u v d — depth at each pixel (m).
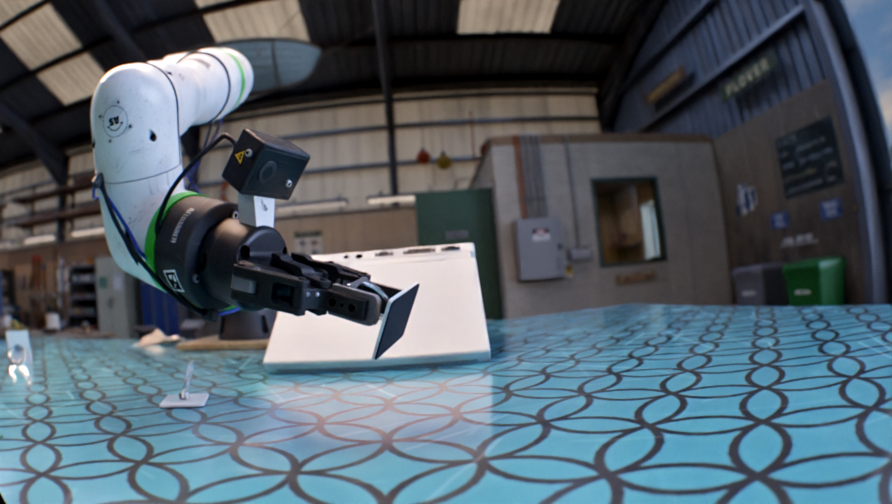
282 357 0.571
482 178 5.773
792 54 3.626
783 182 3.878
